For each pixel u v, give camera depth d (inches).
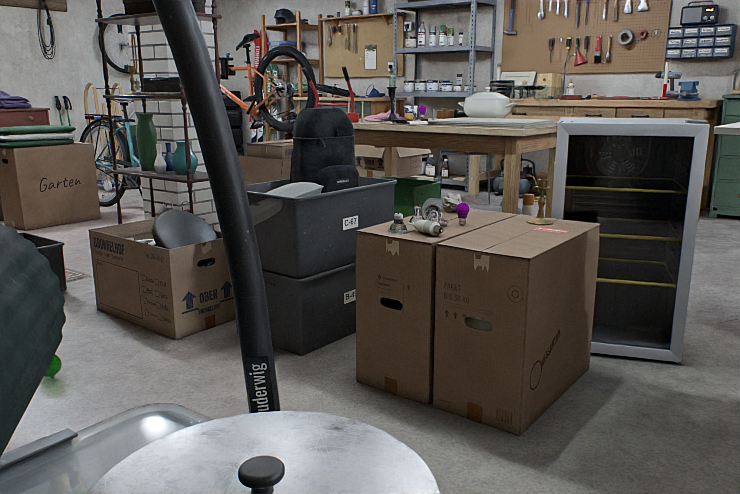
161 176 130.58
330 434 19.49
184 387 86.27
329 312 99.45
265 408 31.05
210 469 17.66
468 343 75.73
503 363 73.44
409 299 79.53
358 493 16.62
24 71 268.75
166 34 26.96
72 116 287.12
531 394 75.20
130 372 90.88
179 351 98.07
